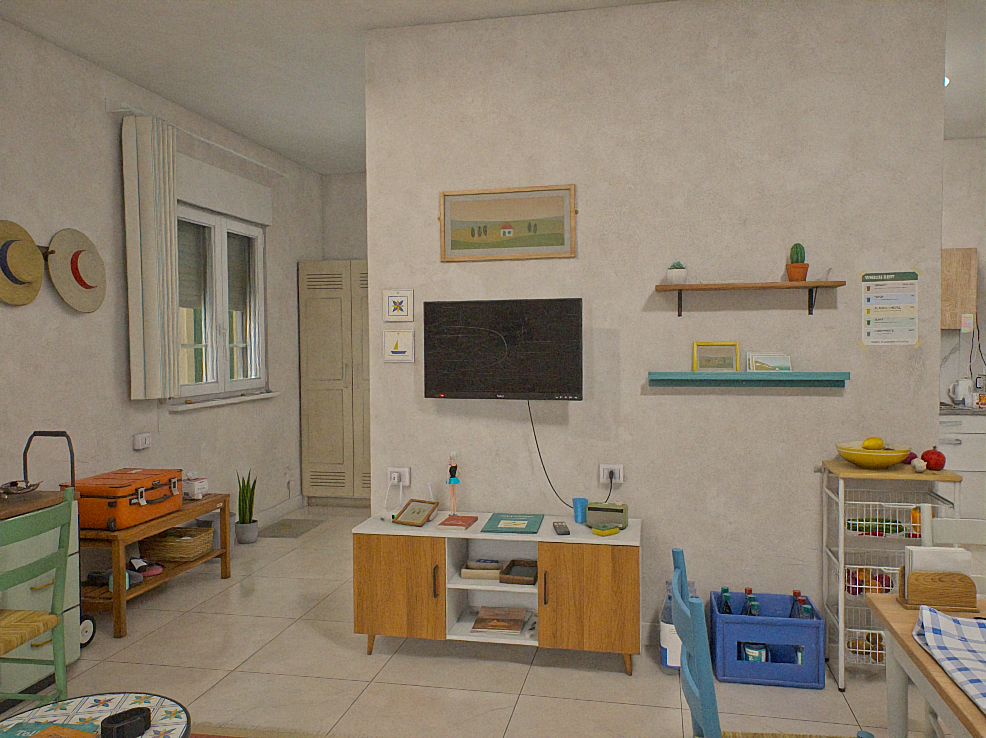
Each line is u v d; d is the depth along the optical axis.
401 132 3.629
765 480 3.356
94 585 3.830
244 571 4.624
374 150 3.659
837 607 3.316
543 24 3.480
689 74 3.361
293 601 4.083
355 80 4.355
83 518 3.679
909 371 3.227
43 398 3.750
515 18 3.504
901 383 3.235
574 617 3.132
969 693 1.325
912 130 3.194
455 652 3.400
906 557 1.786
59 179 3.853
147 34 3.705
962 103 4.924
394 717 2.825
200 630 3.694
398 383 3.675
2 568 2.841
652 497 3.455
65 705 2.040
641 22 3.394
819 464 3.310
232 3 3.366
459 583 3.261
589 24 3.439
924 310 3.208
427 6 3.400
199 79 4.333
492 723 2.775
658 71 3.387
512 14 3.489
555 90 3.479
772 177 3.308
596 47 3.436
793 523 3.339
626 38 3.409
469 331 3.475
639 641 3.083
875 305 3.243
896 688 1.784
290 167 6.241
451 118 3.579
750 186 3.327
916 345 3.217
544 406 3.538
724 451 3.386
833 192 3.262
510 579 3.247
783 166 3.297
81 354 3.992
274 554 4.982
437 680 3.125
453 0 3.342
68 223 3.909
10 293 3.504
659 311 3.421
